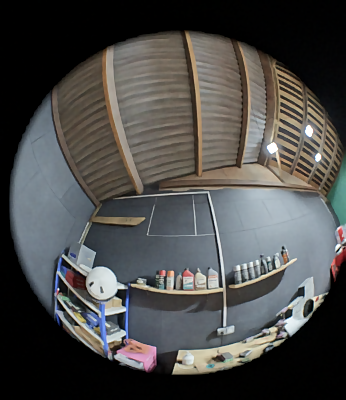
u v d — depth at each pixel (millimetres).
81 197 1354
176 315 569
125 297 684
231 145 1945
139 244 1192
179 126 1443
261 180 1910
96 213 1652
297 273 457
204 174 2184
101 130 1002
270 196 1530
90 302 312
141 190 1936
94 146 1119
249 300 543
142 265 994
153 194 1865
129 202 1782
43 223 425
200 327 433
